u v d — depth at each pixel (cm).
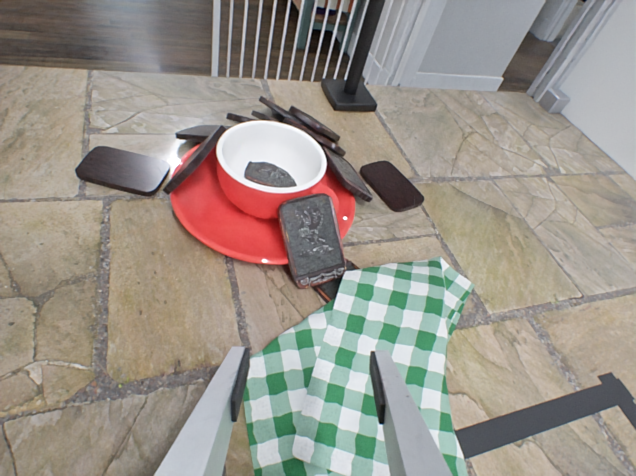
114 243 31.1
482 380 30.3
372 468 24.3
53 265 28.8
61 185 33.7
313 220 31.2
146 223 33.0
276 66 241.2
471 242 40.3
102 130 39.2
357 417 26.1
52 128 37.9
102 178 34.3
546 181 51.1
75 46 208.0
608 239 45.8
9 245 29.1
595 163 57.3
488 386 30.1
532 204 47.1
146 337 26.9
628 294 40.4
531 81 316.3
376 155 46.6
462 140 53.2
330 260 31.8
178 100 45.2
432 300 29.0
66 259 29.3
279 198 30.9
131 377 25.0
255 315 29.7
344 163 41.2
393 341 28.7
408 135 51.1
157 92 45.3
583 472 27.4
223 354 27.3
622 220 49.1
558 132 61.2
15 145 35.5
